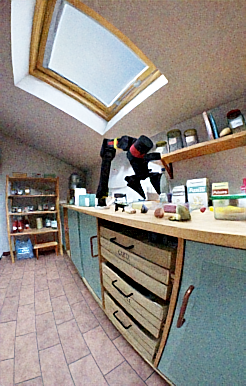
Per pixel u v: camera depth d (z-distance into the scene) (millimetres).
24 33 305
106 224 698
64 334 456
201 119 583
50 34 396
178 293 251
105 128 1133
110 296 645
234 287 141
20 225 1387
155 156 333
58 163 2004
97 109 1044
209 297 178
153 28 243
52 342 384
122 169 1315
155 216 372
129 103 840
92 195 985
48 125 1114
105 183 735
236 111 350
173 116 685
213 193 505
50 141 1449
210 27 158
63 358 300
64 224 1686
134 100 772
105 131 1075
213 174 562
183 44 268
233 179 467
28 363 222
